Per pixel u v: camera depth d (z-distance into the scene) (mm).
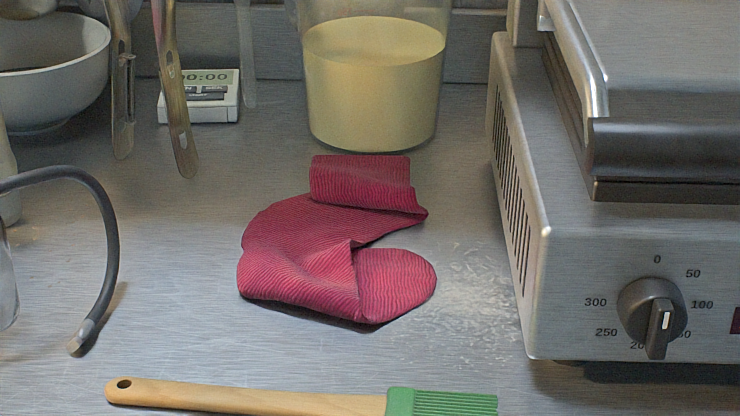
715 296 514
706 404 538
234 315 602
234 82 870
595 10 570
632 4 581
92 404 531
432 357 570
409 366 562
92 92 803
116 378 537
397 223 693
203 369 558
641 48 518
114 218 613
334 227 684
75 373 553
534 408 533
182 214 707
